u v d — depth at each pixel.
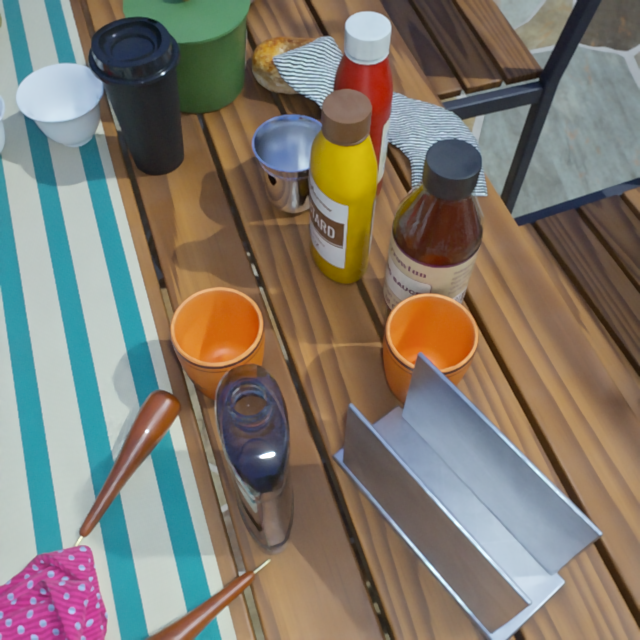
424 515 0.505
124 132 0.731
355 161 0.581
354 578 0.561
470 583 0.506
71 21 0.907
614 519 0.588
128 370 0.652
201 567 0.563
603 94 1.934
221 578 0.560
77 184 0.767
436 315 0.617
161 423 0.599
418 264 0.576
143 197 0.761
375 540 0.576
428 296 0.596
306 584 0.558
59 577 0.542
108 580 0.557
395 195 0.766
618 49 2.032
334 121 0.555
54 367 0.653
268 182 0.715
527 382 0.652
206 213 0.750
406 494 0.512
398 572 0.564
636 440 0.624
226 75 0.792
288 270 0.713
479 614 0.528
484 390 0.647
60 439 0.617
